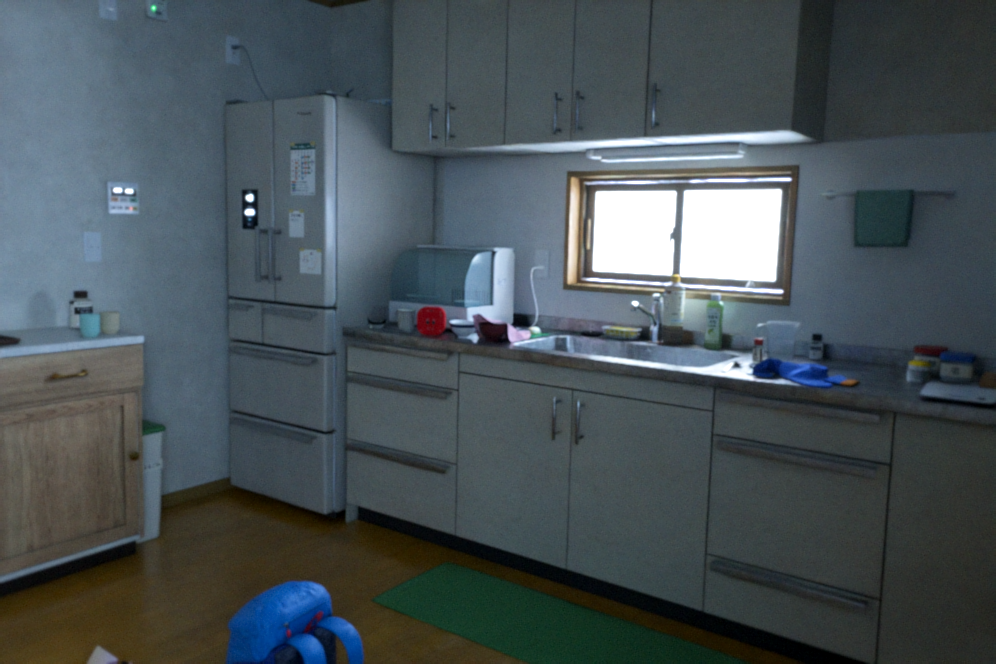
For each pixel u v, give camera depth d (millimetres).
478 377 3064
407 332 3307
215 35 3704
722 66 2697
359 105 3465
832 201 2874
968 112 2623
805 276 2947
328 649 1948
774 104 2610
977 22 2591
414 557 3206
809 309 2948
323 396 3463
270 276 3512
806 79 2656
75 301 3224
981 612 2158
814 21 2665
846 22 2807
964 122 2631
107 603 2777
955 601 2191
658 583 2695
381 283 3666
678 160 3190
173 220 3615
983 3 2579
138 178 3469
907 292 2760
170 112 3560
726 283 3193
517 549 3022
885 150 2765
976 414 2104
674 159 3111
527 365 2929
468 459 3124
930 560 2217
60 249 3239
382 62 4049
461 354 3103
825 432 2346
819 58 2747
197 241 3719
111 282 3415
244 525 3504
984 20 2580
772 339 3010
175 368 3687
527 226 3623
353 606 2785
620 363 2685
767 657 2527
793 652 2519
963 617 2183
